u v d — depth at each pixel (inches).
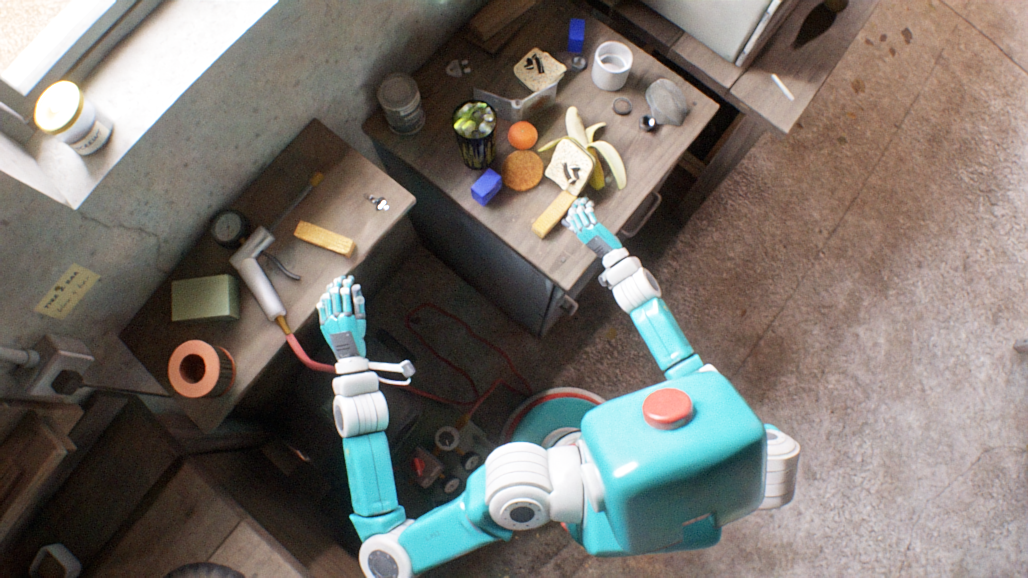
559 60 47.28
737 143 57.53
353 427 30.70
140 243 33.76
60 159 28.19
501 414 75.10
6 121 26.42
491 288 68.63
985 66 86.15
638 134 45.75
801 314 77.28
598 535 25.65
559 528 71.86
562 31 47.91
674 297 78.06
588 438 21.28
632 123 45.97
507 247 46.81
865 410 74.21
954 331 76.28
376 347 57.10
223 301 35.82
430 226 63.32
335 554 56.94
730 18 45.61
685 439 19.55
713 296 78.01
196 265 38.21
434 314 78.00
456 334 77.40
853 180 81.48
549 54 47.41
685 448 19.27
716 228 80.06
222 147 34.63
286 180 39.41
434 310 78.11
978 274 78.08
